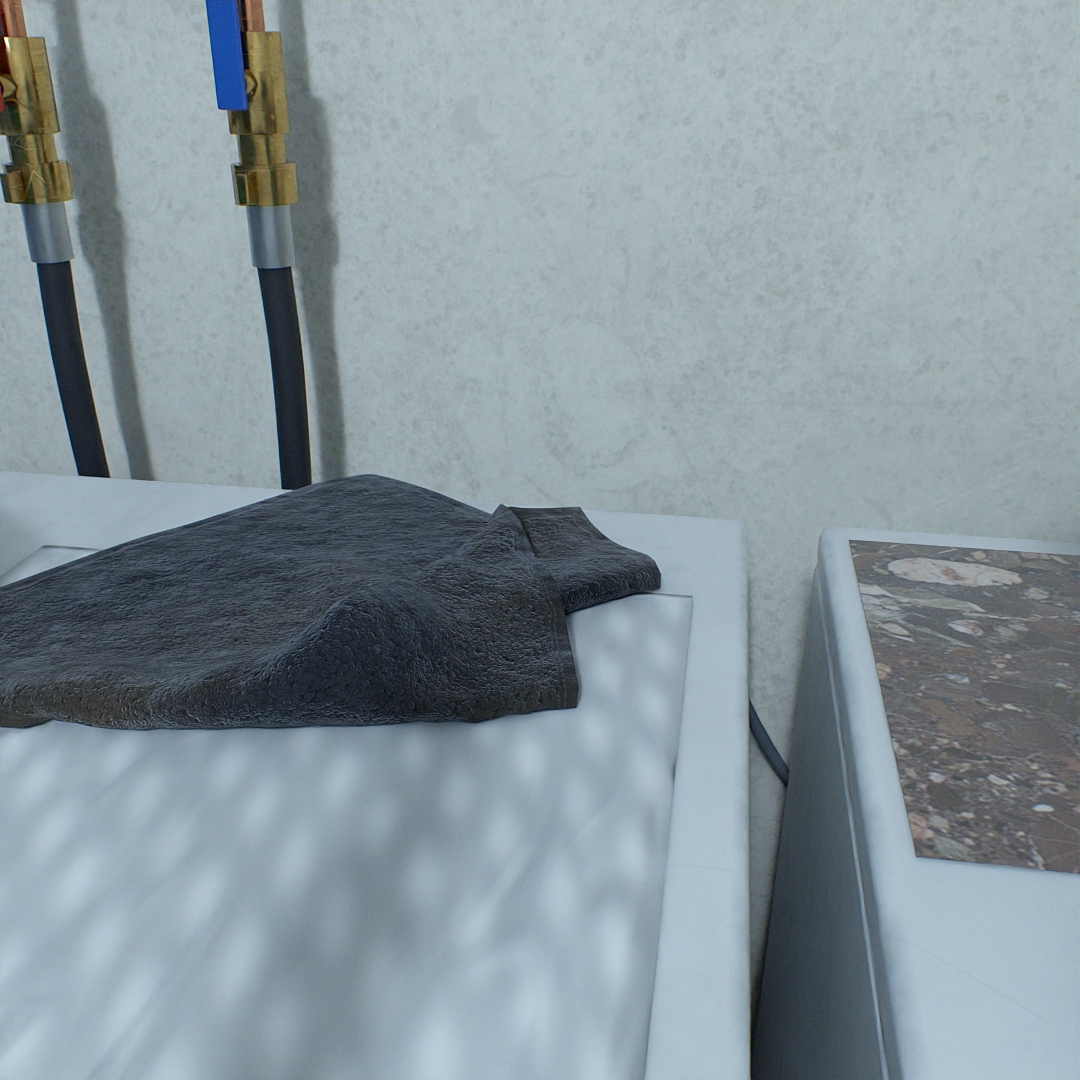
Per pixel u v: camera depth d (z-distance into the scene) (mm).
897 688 371
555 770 329
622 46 579
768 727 749
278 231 573
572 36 581
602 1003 248
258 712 332
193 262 677
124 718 339
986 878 287
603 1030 241
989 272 595
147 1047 236
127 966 257
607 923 271
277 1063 233
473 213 632
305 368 695
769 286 620
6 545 485
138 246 679
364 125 622
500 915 273
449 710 345
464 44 593
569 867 290
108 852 295
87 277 694
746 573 463
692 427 665
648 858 293
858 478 660
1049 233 581
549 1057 234
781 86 573
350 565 447
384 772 328
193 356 705
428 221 639
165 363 711
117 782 324
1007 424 629
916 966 259
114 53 629
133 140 650
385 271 657
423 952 262
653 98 588
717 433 664
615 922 271
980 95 558
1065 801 314
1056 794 317
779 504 677
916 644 399
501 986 252
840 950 340
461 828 304
